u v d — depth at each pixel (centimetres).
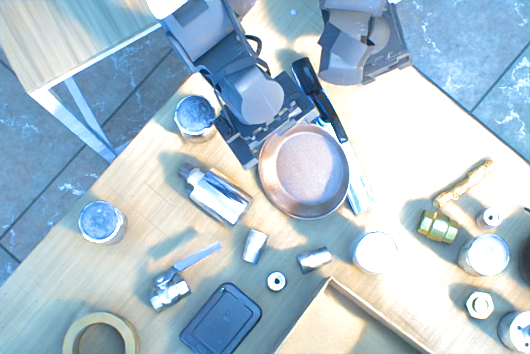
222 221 132.1
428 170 137.5
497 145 138.1
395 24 124.0
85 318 129.0
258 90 102.8
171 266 135.0
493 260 124.2
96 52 138.2
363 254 124.0
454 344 134.0
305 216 134.2
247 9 227.4
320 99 131.0
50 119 222.9
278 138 134.1
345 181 131.3
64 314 133.8
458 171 137.5
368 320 133.9
